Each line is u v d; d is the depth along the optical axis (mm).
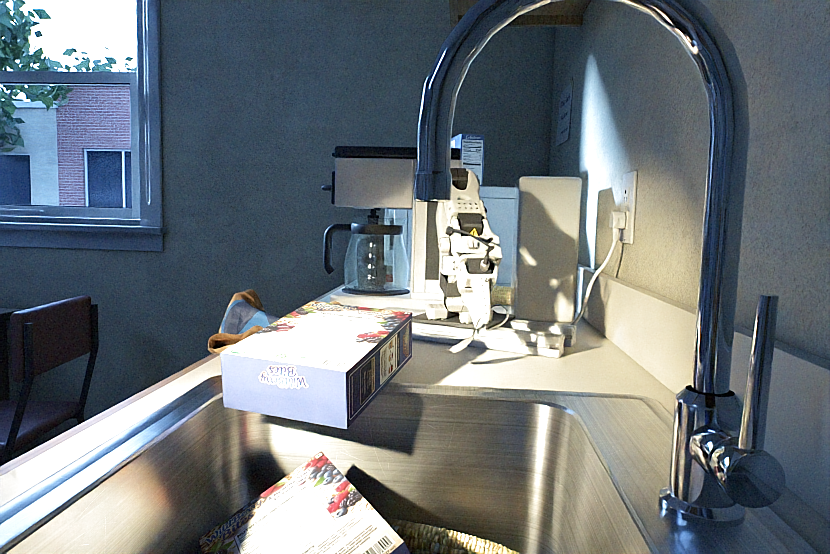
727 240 379
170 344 2121
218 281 2084
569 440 607
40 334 1650
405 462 657
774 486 333
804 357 438
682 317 670
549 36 1912
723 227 379
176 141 2050
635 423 576
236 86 2014
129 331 2130
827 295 438
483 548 589
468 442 650
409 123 1976
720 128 377
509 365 803
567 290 1142
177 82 2030
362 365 601
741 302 573
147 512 485
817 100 459
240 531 552
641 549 372
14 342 1564
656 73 858
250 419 662
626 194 966
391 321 710
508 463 647
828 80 446
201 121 2036
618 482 444
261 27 1988
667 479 451
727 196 377
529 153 1952
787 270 494
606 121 1159
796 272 480
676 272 750
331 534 490
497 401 647
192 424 568
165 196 2072
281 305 2073
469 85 1948
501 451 648
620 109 1055
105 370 2152
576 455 577
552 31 1910
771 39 533
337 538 482
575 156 1477
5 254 2143
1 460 1591
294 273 2058
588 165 1315
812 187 462
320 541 488
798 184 482
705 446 366
